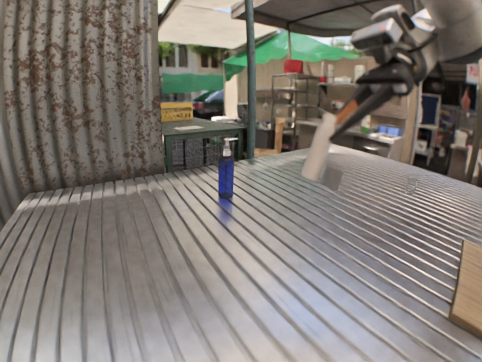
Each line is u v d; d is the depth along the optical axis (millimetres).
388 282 253
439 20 131
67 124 756
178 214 595
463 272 161
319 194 640
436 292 174
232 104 5054
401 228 382
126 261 385
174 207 626
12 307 216
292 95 3043
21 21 551
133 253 411
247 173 872
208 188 740
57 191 706
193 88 9167
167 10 2302
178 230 499
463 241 228
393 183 649
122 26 735
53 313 234
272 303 285
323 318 229
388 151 1394
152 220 543
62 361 160
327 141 239
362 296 243
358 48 243
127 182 805
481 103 427
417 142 3274
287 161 1013
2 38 533
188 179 828
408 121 1567
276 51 4012
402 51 193
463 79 1717
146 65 826
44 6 584
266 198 645
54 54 654
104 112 802
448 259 222
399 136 1484
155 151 939
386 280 258
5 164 660
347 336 184
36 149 719
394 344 138
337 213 513
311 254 376
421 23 173
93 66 740
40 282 291
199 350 208
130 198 670
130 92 829
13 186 696
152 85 864
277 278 335
